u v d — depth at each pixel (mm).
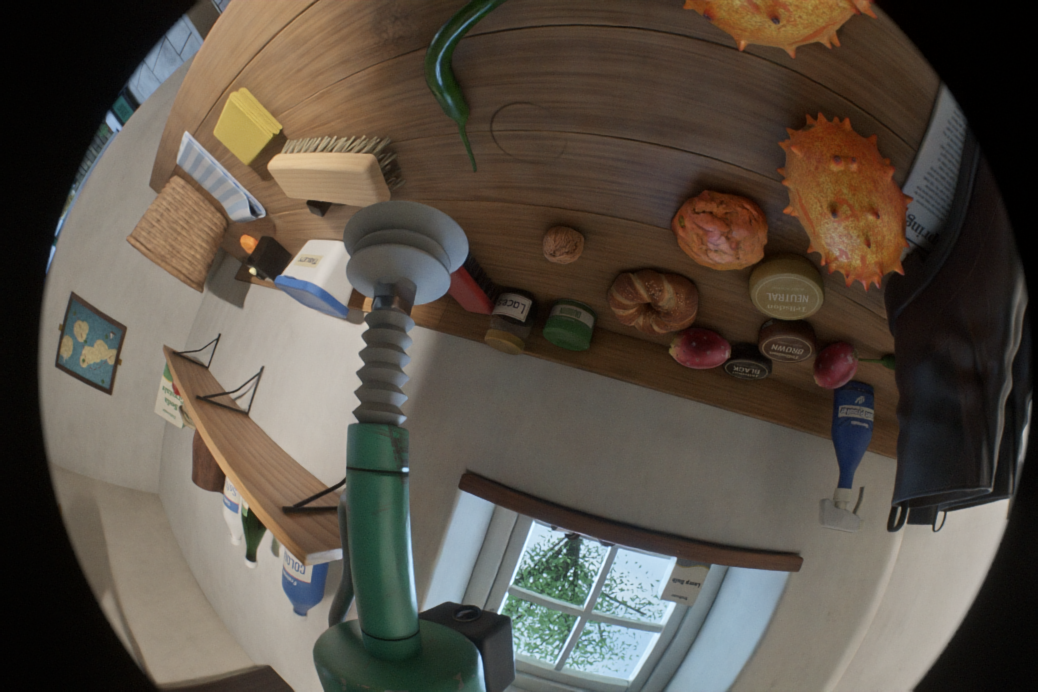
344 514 76
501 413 512
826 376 269
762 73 86
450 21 95
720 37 78
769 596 356
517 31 115
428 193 307
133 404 559
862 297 187
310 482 486
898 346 131
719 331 377
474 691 51
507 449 492
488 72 151
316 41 106
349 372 591
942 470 56
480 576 661
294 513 338
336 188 249
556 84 152
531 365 528
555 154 217
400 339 85
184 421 453
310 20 82
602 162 210
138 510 438
